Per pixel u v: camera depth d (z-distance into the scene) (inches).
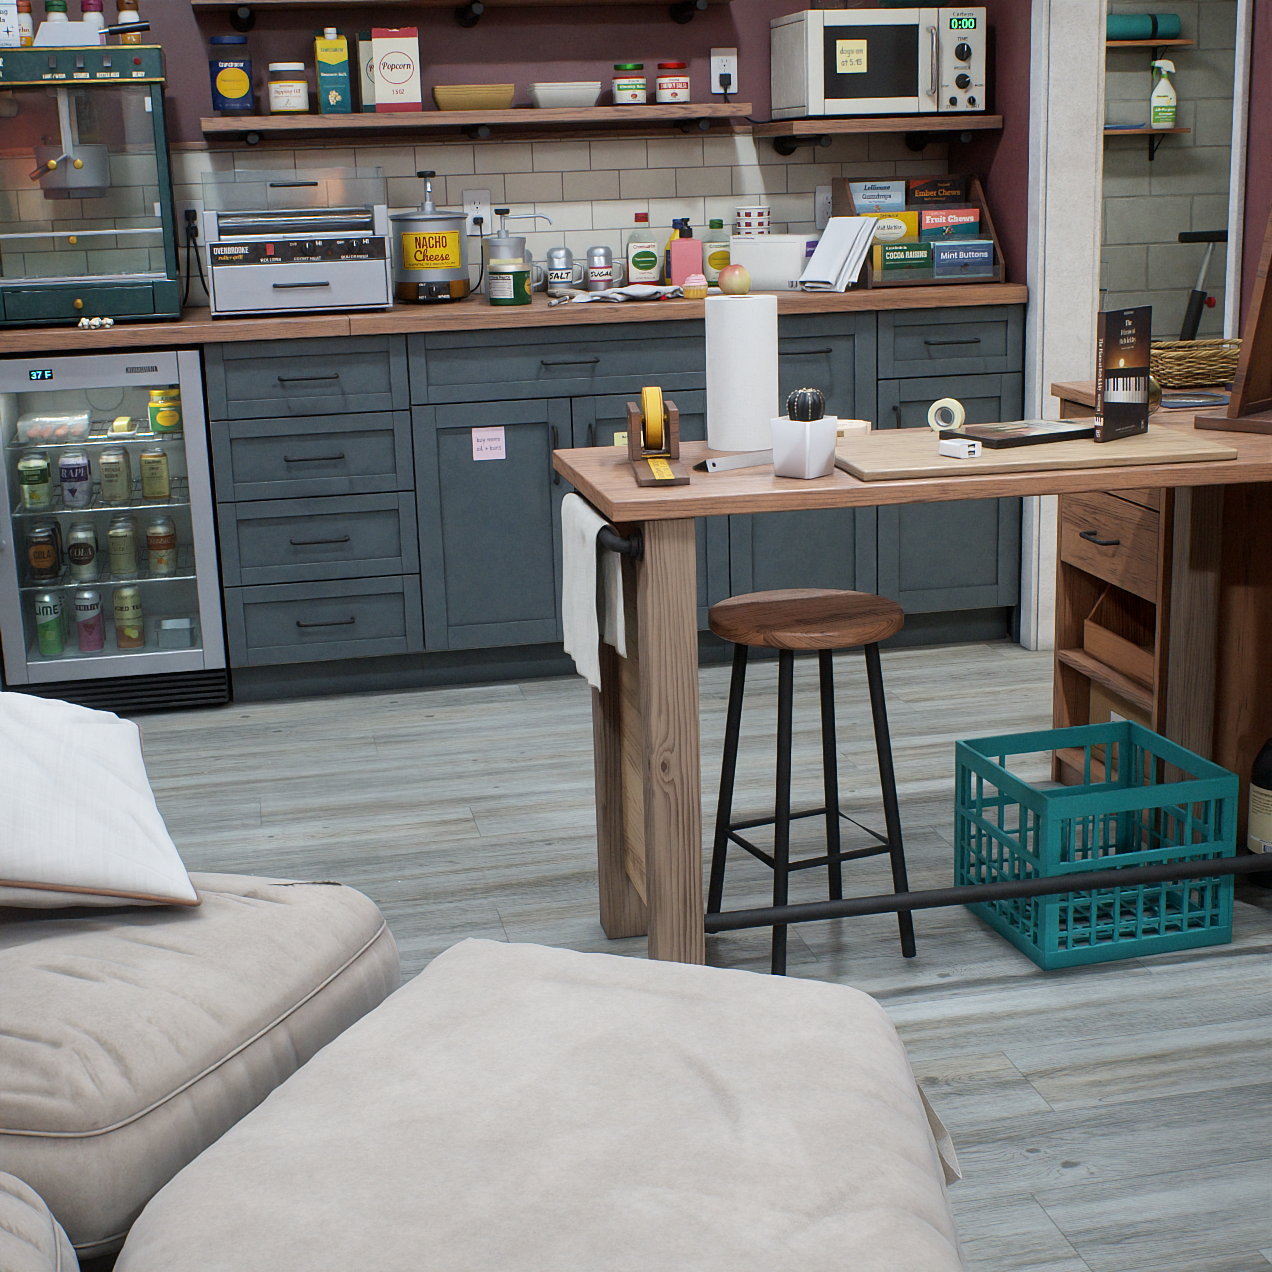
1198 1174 93.15
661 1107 65.64
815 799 149.16
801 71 186.23
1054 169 179.66
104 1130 65.67
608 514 101.64
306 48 188.78
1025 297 184.08
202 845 143.31
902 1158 62.86
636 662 113.19
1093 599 148.40
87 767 80.06
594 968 77.16
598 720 120.41
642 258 195.95
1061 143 179.21
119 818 78.20
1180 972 115.93
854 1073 68.10
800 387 182.88
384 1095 67.16
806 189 201.64
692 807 105.59
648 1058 69.17
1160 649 131.87
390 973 81.80
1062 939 120.56
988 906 123.86
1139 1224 89.01
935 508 188.51
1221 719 134.10
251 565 176.29
